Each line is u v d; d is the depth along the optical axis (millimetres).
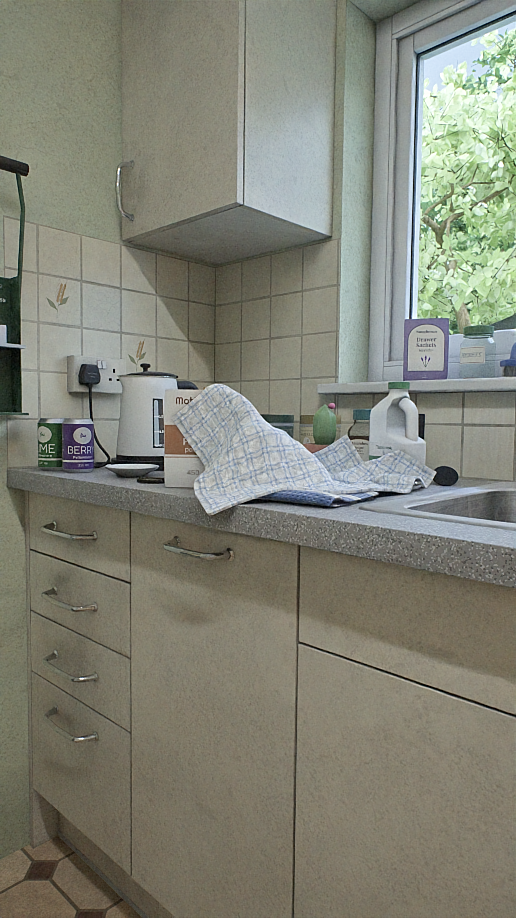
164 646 1060
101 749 1218
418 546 667
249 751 923
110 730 1192
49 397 1438
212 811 989
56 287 1435
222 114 1278
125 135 1517
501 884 660
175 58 1374
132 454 1367
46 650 1362
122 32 1508
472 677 673
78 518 1242
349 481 1086
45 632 1362
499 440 1228
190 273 1718
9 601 1397
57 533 1213
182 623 1022
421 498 935
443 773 702
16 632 1413
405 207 1503
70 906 1282
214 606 965
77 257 1469
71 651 1285
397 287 1528
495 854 663
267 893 909
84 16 1447
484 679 663
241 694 930
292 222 1384
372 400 1431
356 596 776
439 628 698
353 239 1508
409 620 724
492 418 1236
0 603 1382
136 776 1136
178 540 1015
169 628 1048
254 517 839
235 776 947
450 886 702
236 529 865
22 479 1320
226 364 1767
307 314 1554
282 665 869
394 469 1106
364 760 778
